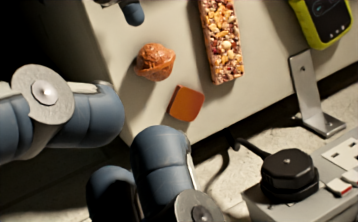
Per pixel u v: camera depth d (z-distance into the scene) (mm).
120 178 157
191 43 584
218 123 627
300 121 688
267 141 670
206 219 134
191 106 595
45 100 136
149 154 141
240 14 597
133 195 156
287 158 497
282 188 481
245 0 594
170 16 565
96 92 151
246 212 561
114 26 545
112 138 155
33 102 134
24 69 138
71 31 682
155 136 143
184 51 583
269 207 482
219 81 595
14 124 127
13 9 1378
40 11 882
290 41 633
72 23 650
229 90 620
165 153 140
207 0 561
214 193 608
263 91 638
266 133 687
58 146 146
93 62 634
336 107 691
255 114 738
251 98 635
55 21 773
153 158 140
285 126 688
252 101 636
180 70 588
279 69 638
